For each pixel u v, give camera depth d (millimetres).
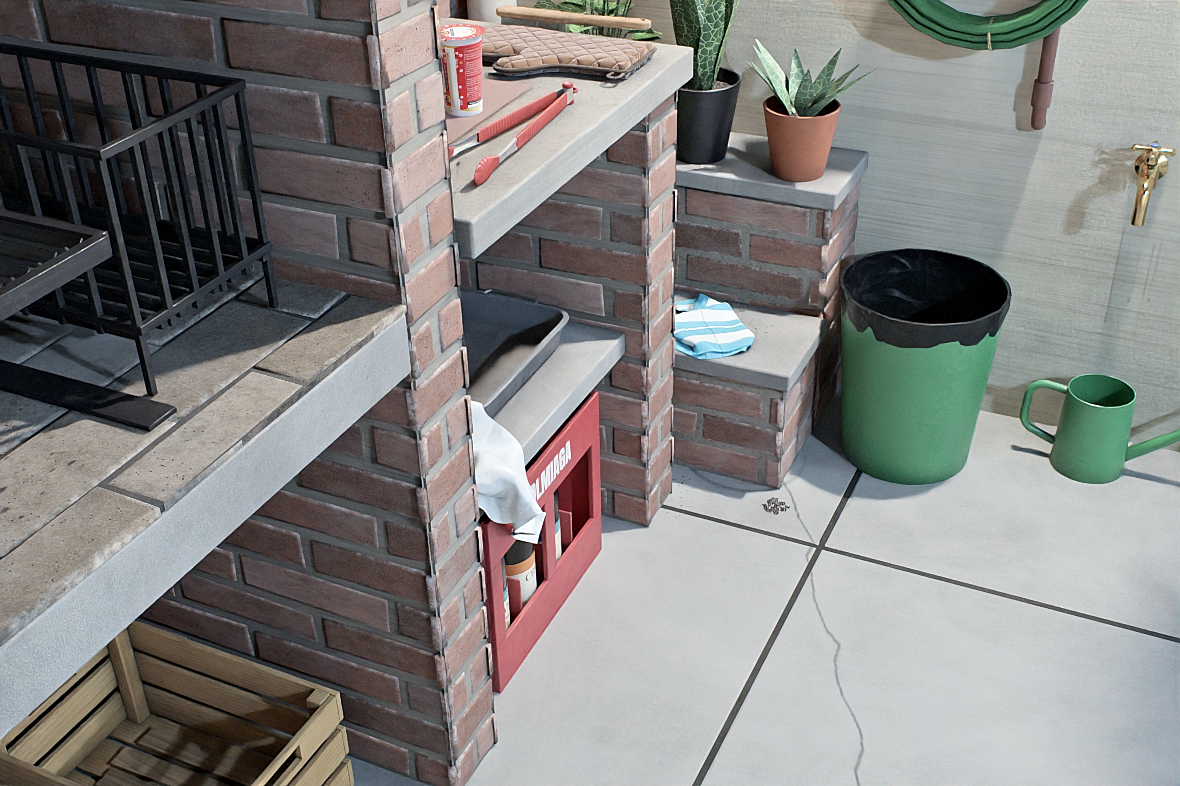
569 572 2266
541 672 2135
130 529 1161
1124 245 2458
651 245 2151
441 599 1738
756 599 2272
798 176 2451
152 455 1257
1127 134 2359
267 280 1474
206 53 1447
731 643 2182
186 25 1440
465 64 1793
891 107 2519
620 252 2174
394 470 1645
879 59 2484
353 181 1444
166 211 1595
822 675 2115
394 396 1577
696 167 2528
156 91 1503
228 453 1265
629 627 2220
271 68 1417
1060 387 2524
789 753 1980
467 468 1730
